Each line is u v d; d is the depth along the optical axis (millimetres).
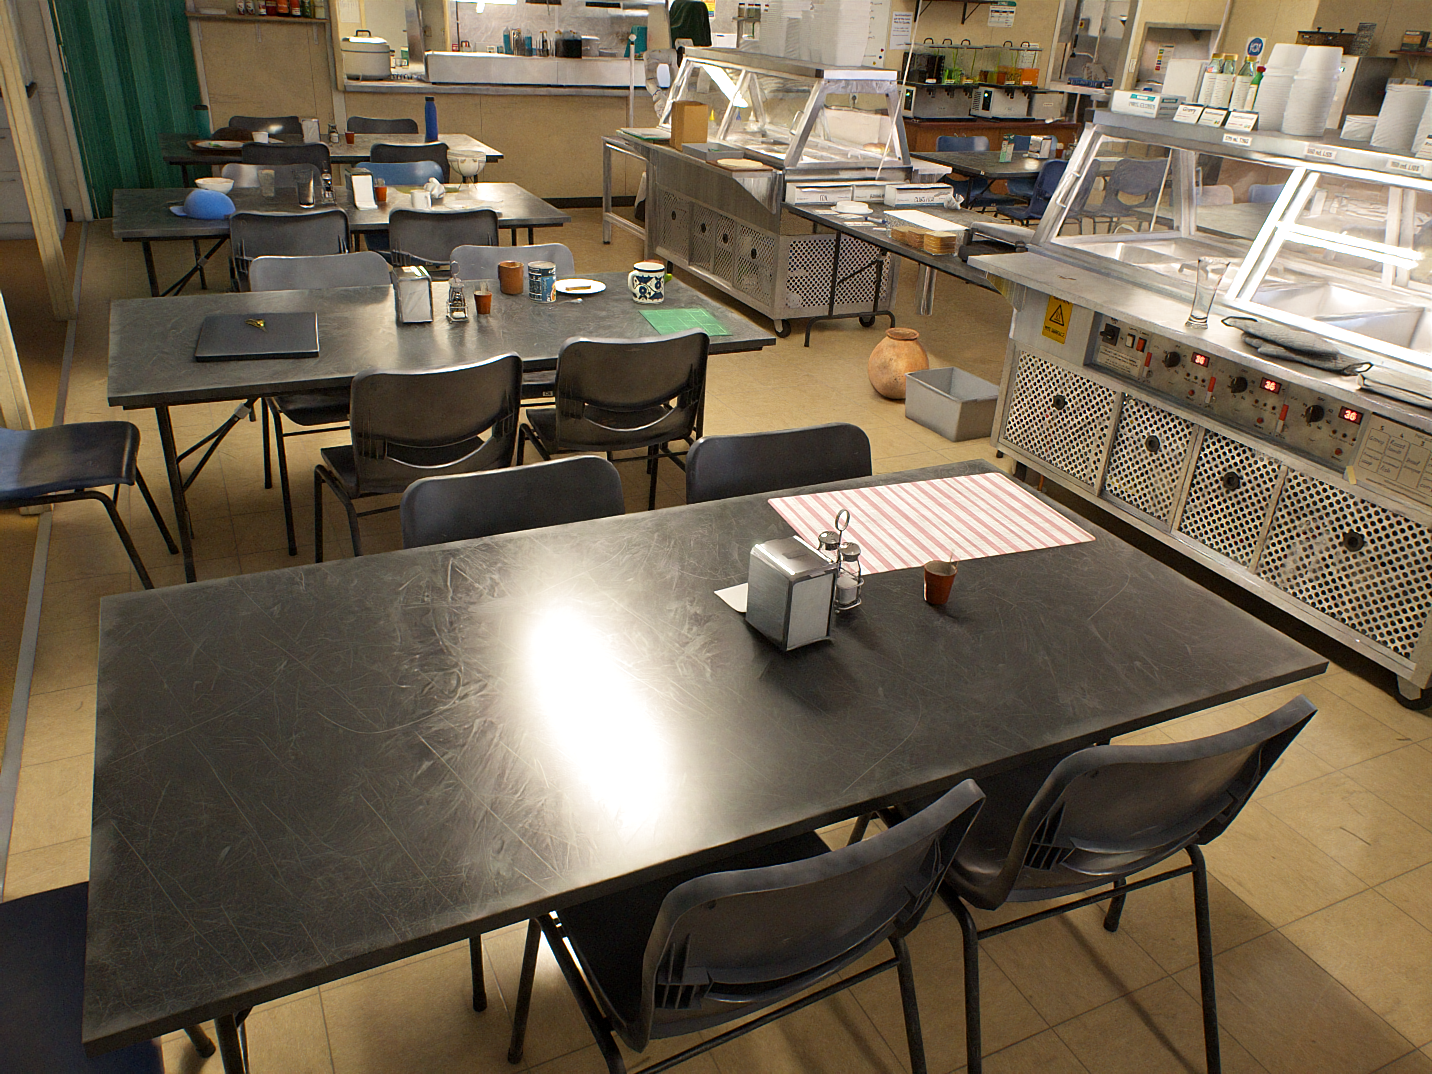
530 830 1321
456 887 1233
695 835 1328
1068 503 4093
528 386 3611
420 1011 1944
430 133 6735
